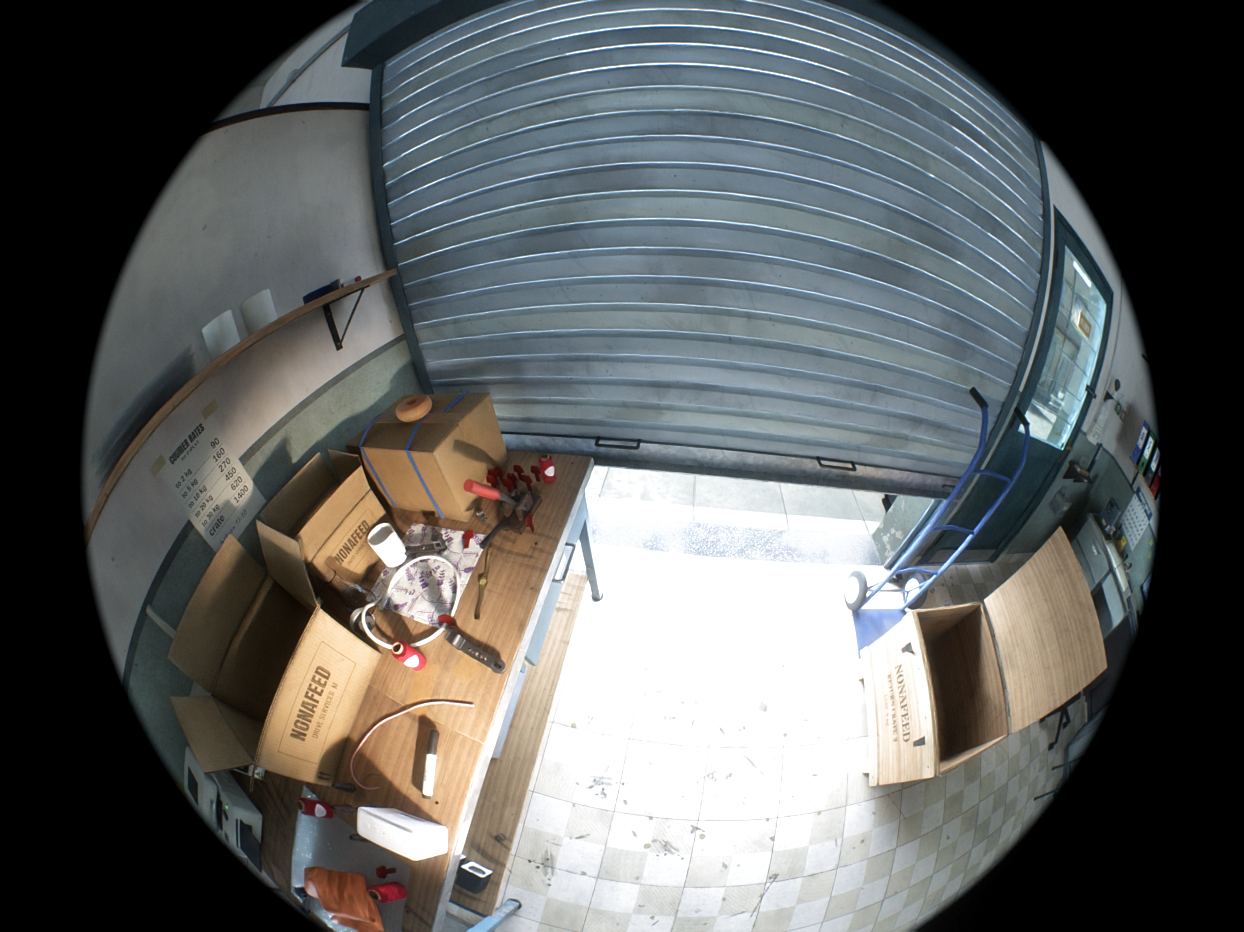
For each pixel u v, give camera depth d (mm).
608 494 1986
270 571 395
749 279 694
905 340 659
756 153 466
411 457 656
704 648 1247
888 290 589
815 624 1258
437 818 275
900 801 509
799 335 750
